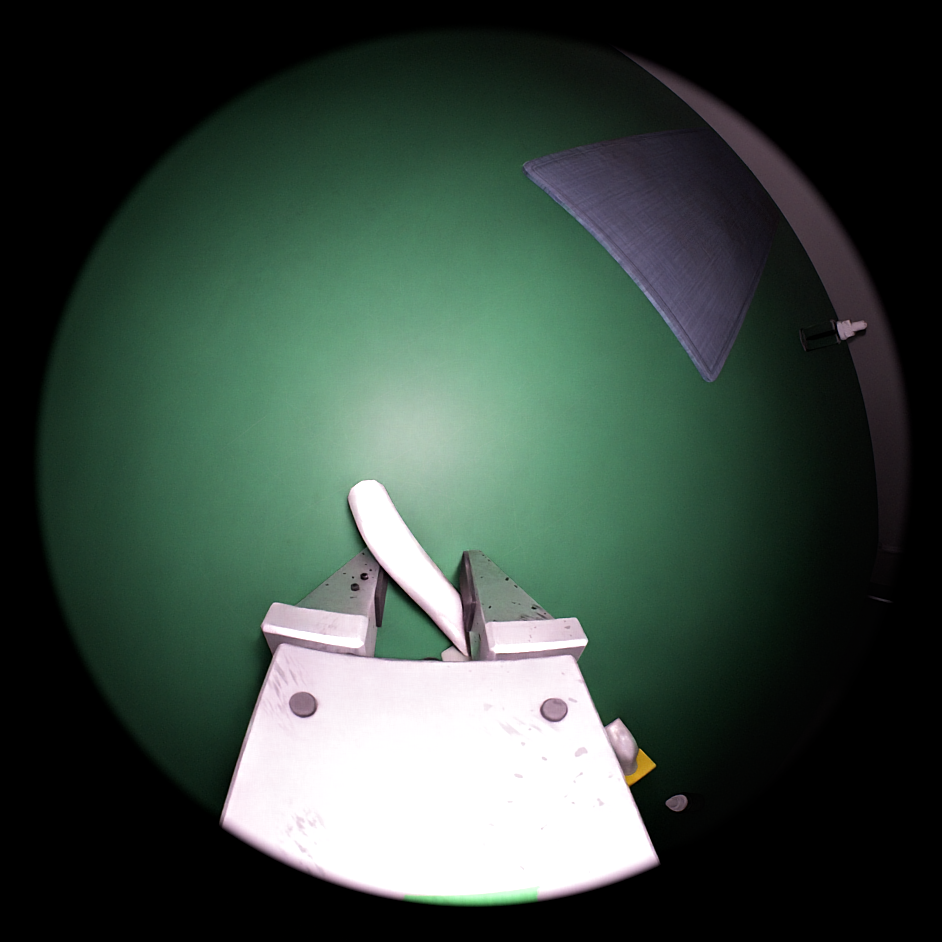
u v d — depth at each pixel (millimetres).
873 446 400
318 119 123
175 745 100
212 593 119
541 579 158
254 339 125
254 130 111
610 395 167
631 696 177
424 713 53
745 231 221
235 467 124
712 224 201
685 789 220
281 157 120
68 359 87
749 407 204
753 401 206
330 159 128
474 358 150
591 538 165
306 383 132
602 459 166
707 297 189
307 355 132
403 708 54
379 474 140
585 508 164
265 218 122
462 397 149
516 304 155
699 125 237
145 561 108
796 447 232
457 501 148
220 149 106
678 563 182
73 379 90
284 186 123
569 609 162
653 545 176
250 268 122
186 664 111
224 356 121
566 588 162
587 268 166
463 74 147
